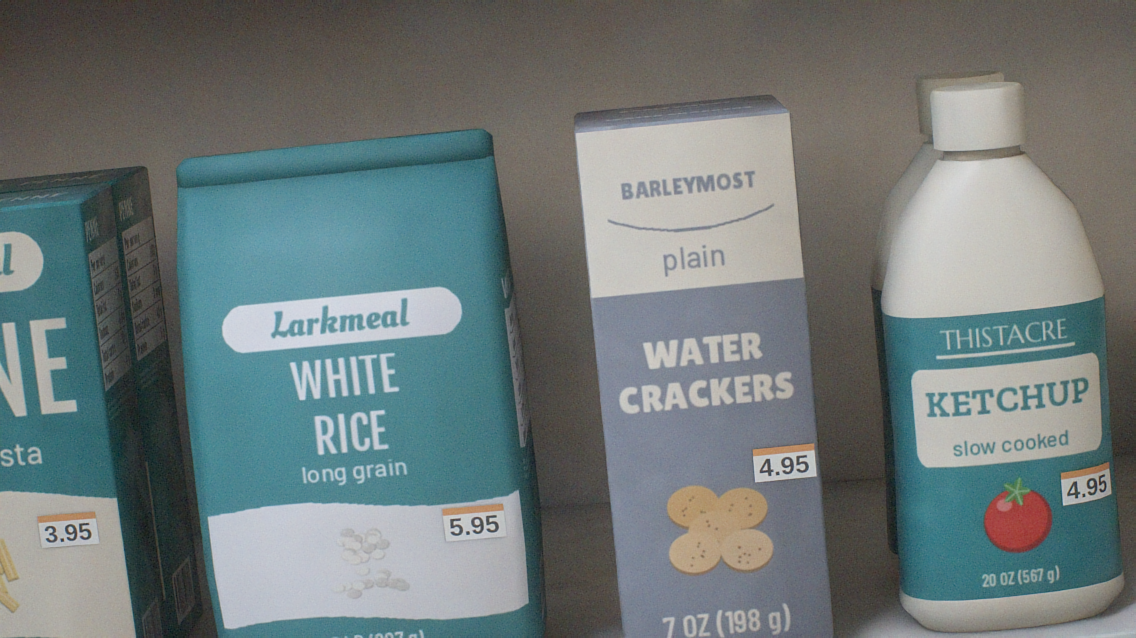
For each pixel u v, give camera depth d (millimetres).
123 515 940
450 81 1171
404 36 1169
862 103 1164
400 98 1173
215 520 930
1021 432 914
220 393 924
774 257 908
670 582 926
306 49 1172
